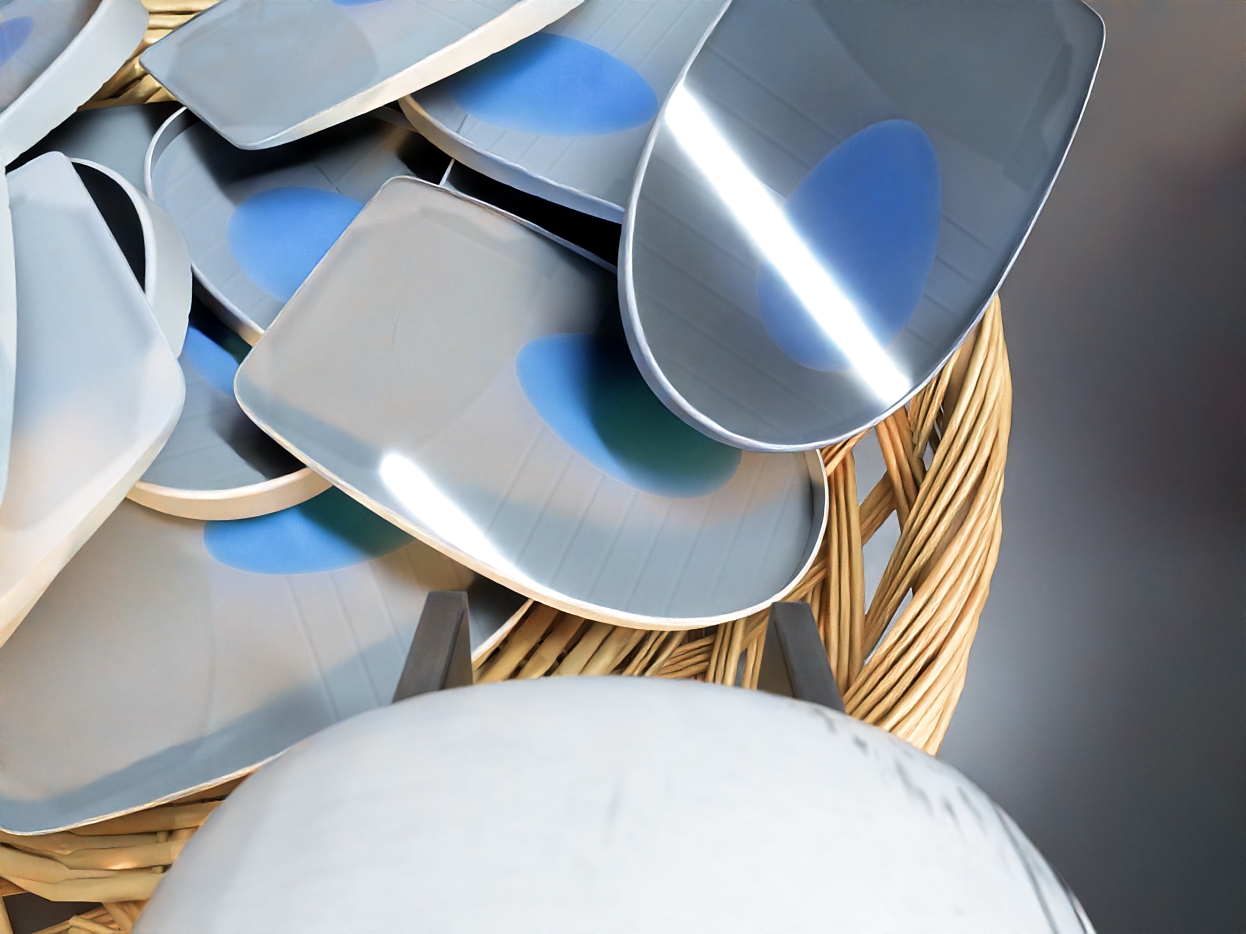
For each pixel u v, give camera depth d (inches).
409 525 5.13
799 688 3.02
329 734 2.32
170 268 5.06
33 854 5.70
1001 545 8.14
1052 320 9.13
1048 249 9.46
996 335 5.74
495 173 6.19
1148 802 7.47
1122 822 7.38
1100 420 8.77
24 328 4.36
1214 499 8.63
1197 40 10.97
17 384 4.25
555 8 6.20
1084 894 7.13
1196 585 8.27
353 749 2.16
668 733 2.06
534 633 6.45
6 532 3.96
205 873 1.99
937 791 2.15
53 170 4.69
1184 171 10.14
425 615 3.31
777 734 2.12
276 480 5.26
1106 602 8.08
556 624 6.80
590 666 6.47
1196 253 9.72
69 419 4.07
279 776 2.21
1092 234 9.62
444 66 5.81
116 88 7.79
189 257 5.33
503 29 5.96
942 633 5.03
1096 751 7.57
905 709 4.83
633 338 5.16
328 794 2.01
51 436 4.07
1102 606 8.06
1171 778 7.57
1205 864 7.35
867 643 5.50
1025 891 1.98
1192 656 8.00
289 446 5.10
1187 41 10.94
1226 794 7.59
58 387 4.16
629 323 5.15
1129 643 7.96
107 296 4.26
